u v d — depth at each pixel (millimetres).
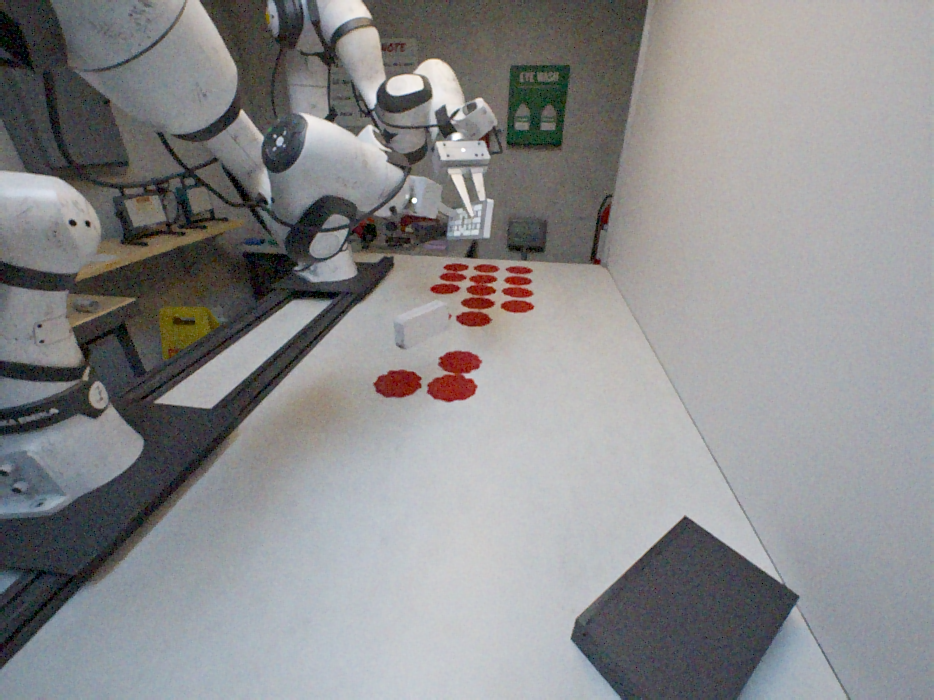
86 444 530
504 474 633
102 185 408
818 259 471
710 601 425
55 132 323
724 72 737
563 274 1506
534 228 2322
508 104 2114
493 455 670
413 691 389
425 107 785
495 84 2086
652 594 431
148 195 1520
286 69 1026
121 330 1046
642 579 445
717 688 359
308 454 667
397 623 442
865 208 412
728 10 740
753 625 405
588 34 1934
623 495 599
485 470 640
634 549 523
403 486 610
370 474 630
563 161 2213
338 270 1276
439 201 636
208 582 479
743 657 380
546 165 2235
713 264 723
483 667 406
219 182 2124
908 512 345
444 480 621
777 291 540
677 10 1010
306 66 1011
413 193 605
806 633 437
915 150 363
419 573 491
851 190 431
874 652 366
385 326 1098
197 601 460
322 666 406
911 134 368
